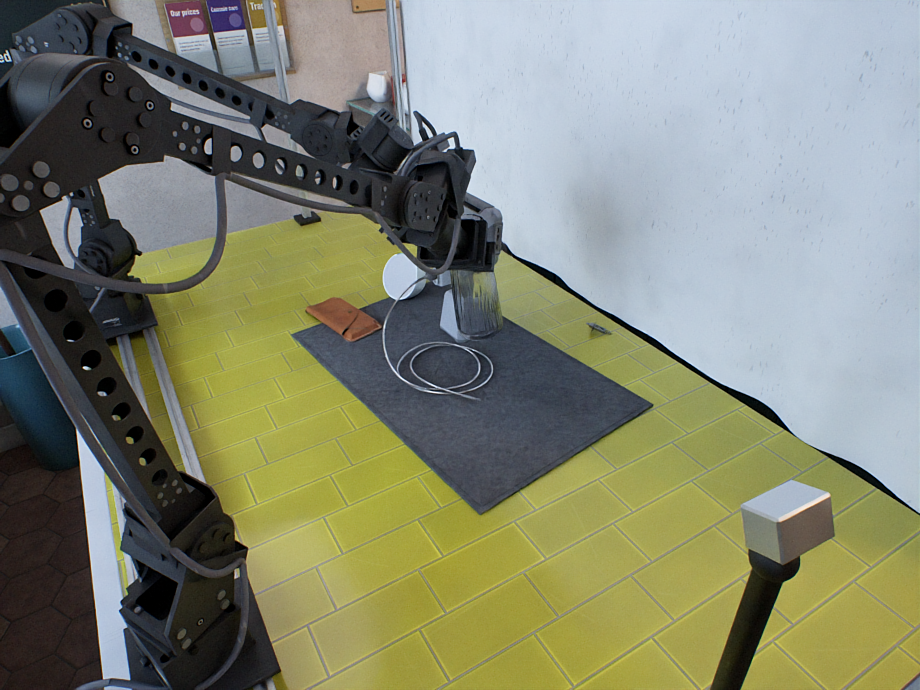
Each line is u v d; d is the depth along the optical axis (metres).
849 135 0.773
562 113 1.235
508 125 1.404
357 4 2.110
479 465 0.927
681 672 0.665
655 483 0.889
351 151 1.044
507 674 0.671
